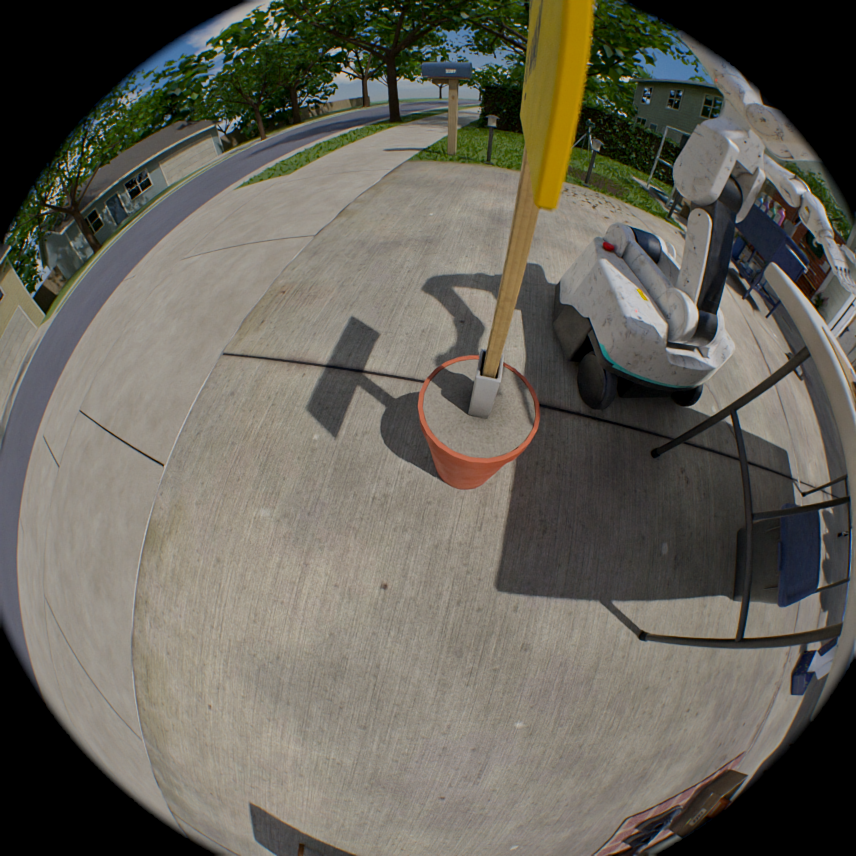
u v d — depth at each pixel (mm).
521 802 345
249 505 770
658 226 1769
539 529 750
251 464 825
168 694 434
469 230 1380
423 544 738
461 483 707
